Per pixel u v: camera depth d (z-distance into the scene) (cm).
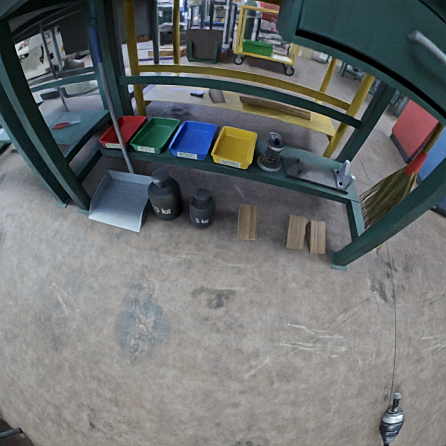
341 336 53.6
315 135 115.2
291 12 13.5
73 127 74.4
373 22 10.8
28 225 61.5
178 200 65.8
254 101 92.0
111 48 48.5
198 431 34.9
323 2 11.2
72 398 32.6
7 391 22.5
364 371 45.9
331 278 65.2
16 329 38.6
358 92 61.8
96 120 77.6
